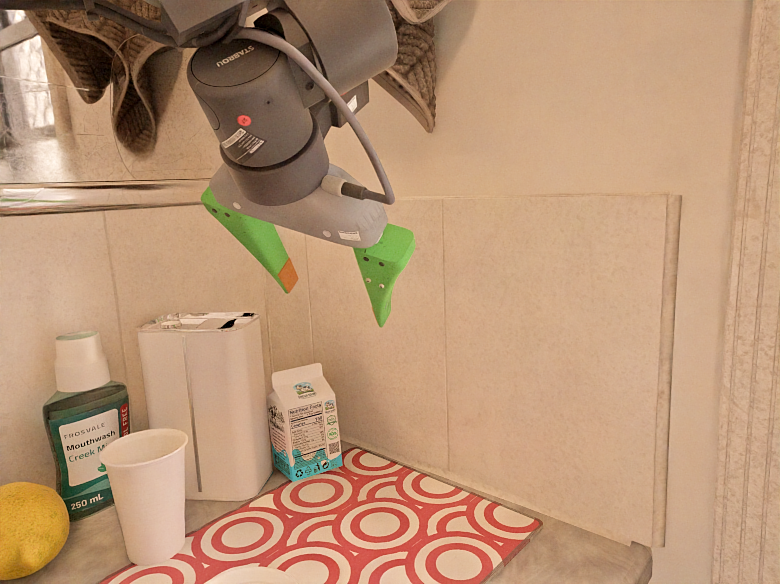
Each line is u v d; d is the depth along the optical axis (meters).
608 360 0.492
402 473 0.634
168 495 0.496
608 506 0.516
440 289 0.593
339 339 0.706
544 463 0.550
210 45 0.314
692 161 0.434
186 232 0.687
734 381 0.427
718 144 0.422
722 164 0.422
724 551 0.452
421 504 0.574
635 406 0.484
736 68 0.407
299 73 0.312
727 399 0.431
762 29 0.382
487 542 0.512
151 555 0.500
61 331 0.593
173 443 0.535
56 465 0.571
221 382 0.573
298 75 0.312
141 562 0.501
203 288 0.711
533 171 0.515
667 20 0.429
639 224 0.457
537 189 0.515
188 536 0.541
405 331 0.634
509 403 0.563
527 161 0.517
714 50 0.414
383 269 0.394
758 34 0.382
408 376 0.643
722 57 0.412
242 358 0.575
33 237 0.566
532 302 0.528
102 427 0.584
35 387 0.580
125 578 0.489
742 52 0.404
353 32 0.307
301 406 0.620
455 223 0.567
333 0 0.304
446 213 0.572
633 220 0.459
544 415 0.541
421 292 0.610
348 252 0.669
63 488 0.570
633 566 0.484
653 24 0.435
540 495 0.559
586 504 0.530
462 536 0.521
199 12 0.283
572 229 0.492
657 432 0.479
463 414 0.602
